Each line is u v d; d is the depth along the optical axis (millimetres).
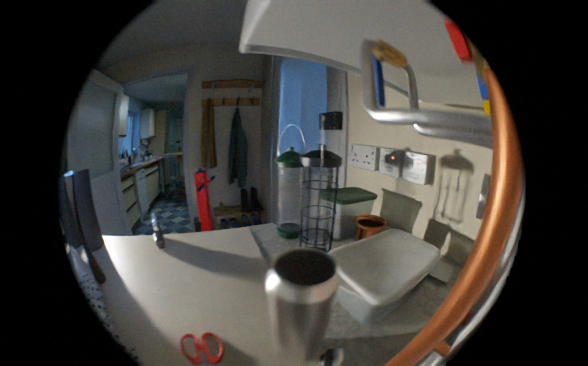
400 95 466
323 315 137
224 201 2024
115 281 218
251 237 521
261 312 263
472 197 287
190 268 353
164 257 369
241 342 193
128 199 1818
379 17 85
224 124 1819
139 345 109
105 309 129
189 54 1398
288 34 143
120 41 587
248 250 455
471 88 130
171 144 5361
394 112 88
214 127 1784
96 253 266
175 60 1350
